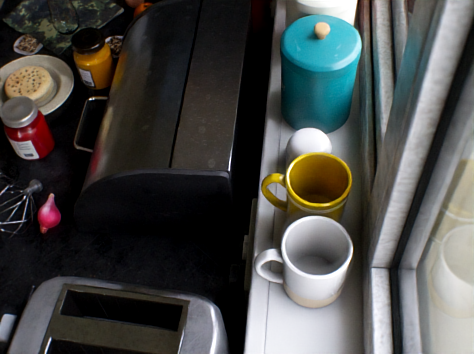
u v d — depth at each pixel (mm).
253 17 1247
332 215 775
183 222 976
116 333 731
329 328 761
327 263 804
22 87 1173
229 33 1022
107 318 829
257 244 832
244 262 988
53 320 744
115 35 1302
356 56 829
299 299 759
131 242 1019
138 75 1013
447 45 441
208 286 968
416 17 506
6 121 1041
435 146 529
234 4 1062
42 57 1249
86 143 1141
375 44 909
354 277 798
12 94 1164
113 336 729
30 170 1112
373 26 948
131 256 1004
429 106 495
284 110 932
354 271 803
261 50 1256
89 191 926
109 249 1013
